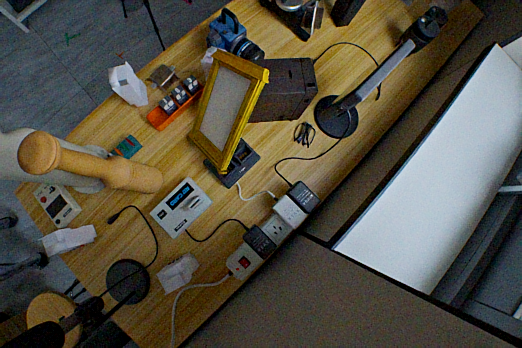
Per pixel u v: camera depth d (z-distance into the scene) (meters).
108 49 1.420
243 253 0.414
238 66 0.324
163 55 0.489
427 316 0.126
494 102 0.341
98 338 1.035
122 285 0.411
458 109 0.332
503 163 0.328
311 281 0.277
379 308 0.163
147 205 0.448
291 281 0.320
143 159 0.459
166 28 1.464
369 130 0.498
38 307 0.785
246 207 0.460
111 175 0.277
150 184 0.382
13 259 1.216
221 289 0.438
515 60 0.354
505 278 0.239
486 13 0.622
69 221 0.423
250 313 0.335
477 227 0.309
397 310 0.148
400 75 0.523
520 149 0.334
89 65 1.398
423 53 0.538
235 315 0.372
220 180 0.443
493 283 0.247
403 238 0.300
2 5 1.291
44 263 1.184
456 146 0.324
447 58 0.543
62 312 0.791
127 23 1.452
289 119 0.477
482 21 0.585
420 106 0.476
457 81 0.396
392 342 0.131
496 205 0.306
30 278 1.211
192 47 0.496
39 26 1.412
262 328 0.272
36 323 0.776
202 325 0.458
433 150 0.320
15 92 1.342
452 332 0.107
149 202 0.449
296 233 0.483
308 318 0.221
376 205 0.303
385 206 0.304
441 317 0.118
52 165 0.172
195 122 0.432
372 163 0.449
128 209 0.445
